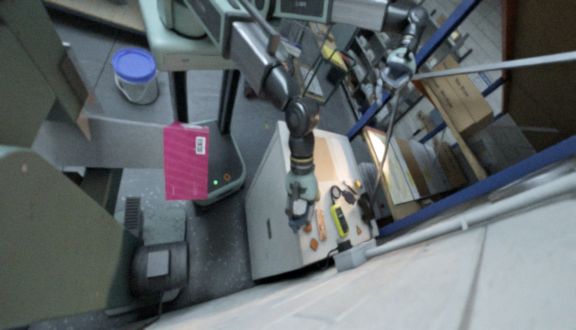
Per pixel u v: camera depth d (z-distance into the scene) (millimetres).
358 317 151
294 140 335
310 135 356
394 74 458
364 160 2986
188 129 539
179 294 997
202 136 547
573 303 60
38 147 334
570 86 597
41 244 199
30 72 221
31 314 181
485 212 263
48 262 209
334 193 832
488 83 1922
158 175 1201
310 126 325
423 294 138
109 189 481
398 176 1106
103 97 1175
